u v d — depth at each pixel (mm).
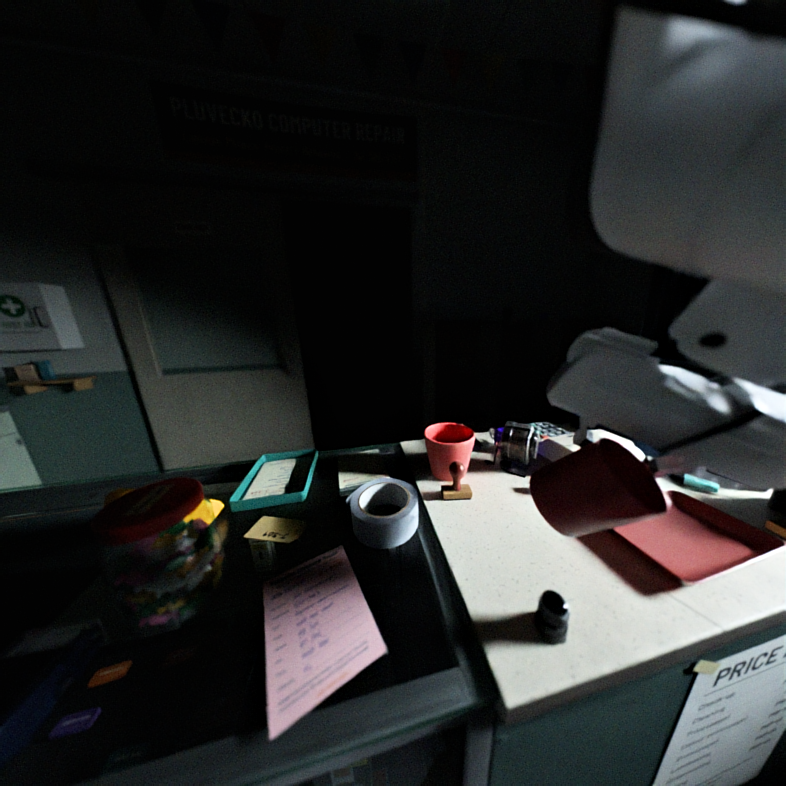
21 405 1561
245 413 1802
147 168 1414
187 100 1375
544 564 333
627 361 222
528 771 271
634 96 135
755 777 462
